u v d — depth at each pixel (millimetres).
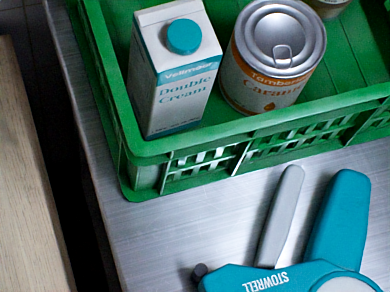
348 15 1005
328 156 945
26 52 1213
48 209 1034
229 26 979
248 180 922
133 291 861
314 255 855
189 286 871
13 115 1073
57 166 1733
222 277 829
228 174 909
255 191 918
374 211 928
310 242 877
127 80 898
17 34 1154
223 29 977
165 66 738
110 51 770
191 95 823
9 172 1045
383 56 991
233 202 911
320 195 927
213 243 891
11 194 1035
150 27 749
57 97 1404
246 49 840
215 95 944
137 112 897
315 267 845
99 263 1769
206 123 930
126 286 863
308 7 863
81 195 1734
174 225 893
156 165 812
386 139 962
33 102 1394
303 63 842
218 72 956
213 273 829
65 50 951
